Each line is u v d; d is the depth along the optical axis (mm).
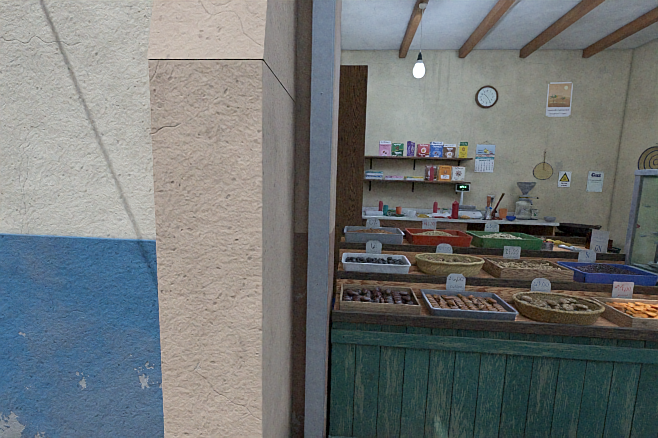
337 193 2458
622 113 3910
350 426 1397
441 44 3829
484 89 3981
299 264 1290
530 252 1748
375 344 1326
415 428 1374
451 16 3183
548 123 3992
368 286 1546
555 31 3229
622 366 1269
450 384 1336
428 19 3254
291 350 1304
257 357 866
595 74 3879
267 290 887
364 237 1836
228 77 777
